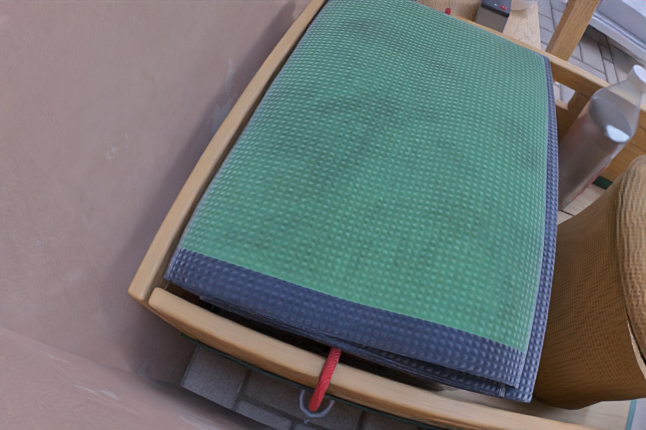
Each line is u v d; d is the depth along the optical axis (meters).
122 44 0.272
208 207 0.338
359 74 0.401
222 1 0.387
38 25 0.181
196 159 0.478
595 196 0.619
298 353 0.300
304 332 0.286
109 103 0.287
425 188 0.334
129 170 0.350
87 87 0.254
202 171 0.369
